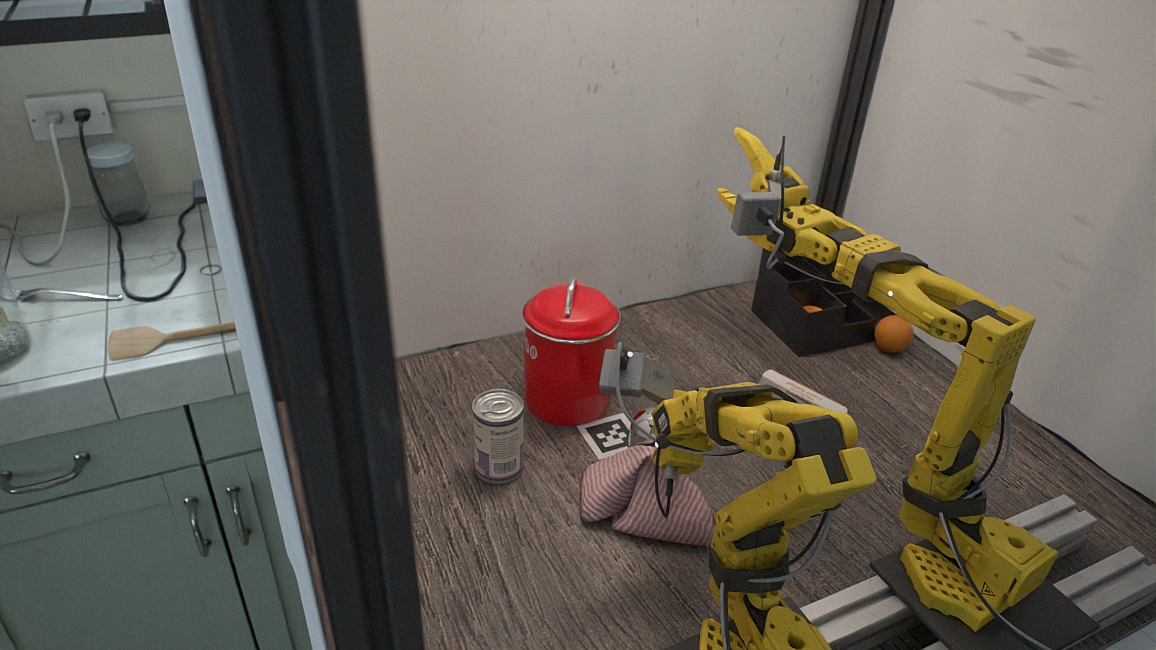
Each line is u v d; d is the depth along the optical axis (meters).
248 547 1.325
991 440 0.952
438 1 0.834
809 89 1.104
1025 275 0.960
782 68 1.064
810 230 0.734
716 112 1.060
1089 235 0.875
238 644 1.430
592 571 0.771
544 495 0.851
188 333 1.130
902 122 1.073
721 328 1.132
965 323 0.627
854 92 1.099
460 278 1.024
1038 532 0.778
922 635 0.724
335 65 0.176
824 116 1.144
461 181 0.952
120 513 1.189
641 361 0.691
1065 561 0.801
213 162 0.226
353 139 0.186
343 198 0.192
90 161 1.332
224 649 1.422
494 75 0.900
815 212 0.758
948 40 0.986
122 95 1.405
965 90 0.980
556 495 0.852
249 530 1.303
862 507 0.854
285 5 0.171
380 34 0.828
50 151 1.403
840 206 1.204
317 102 0.182
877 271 0.685
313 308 0.204
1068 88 0.863
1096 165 0.854
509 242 1.024
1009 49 0.916
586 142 0.997
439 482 0.861
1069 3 0.841
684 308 1.172
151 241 1.366
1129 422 0.878
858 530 0.826
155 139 1.465
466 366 1.035
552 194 1.018
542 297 0.912
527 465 0.888
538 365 0.912
